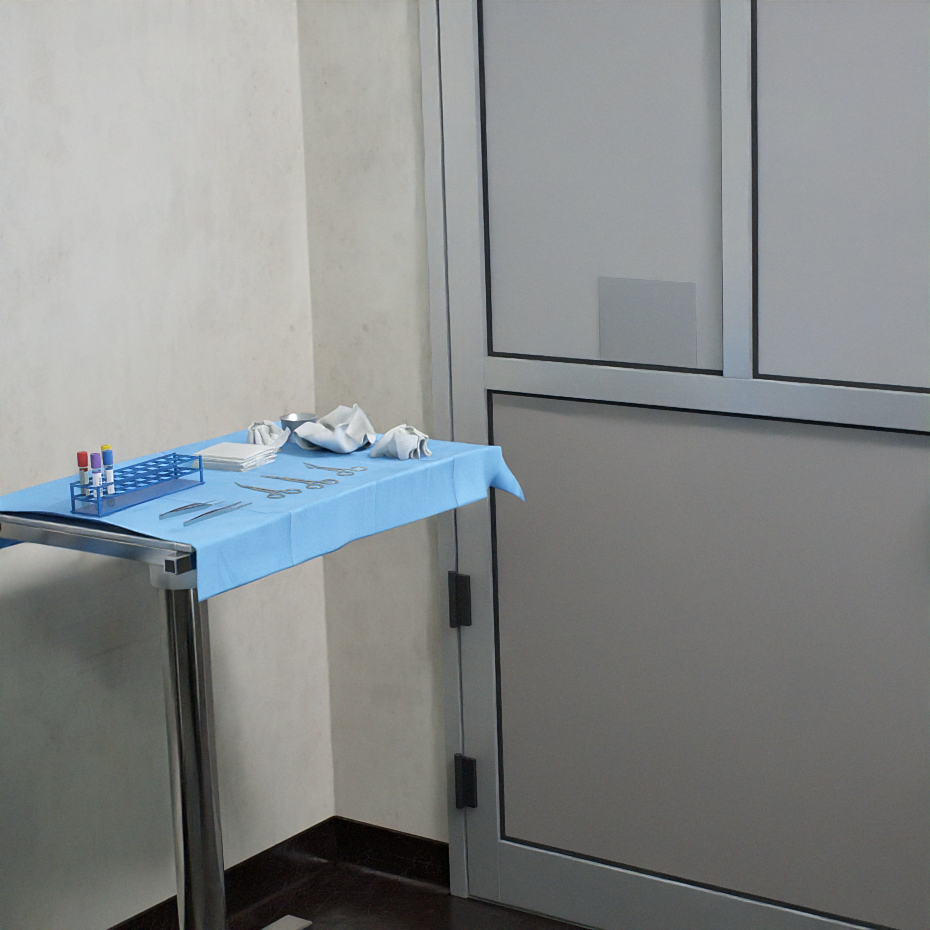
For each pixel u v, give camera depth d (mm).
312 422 3646
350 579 4318
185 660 3275
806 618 3726
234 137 4014
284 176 4140
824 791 3772
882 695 3668
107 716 3894
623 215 3794
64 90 3657
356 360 4199
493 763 4182
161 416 3930
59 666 3783
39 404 3683
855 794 3736
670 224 3741
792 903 3855
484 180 3948
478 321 3999
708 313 3731
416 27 3963
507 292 3972
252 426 3604
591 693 4028
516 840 4197
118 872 3957
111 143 3759
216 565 3015
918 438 3537
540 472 3999
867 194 3513
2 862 3718
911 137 3449
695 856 3960
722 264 3691
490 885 4246
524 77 3859
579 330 3895
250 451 3476
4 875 3725
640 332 3817
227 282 4039
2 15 3529
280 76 4102
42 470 3704
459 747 4219
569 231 3866
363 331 4175
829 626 3703
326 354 4241
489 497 4072
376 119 4058
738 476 3752
